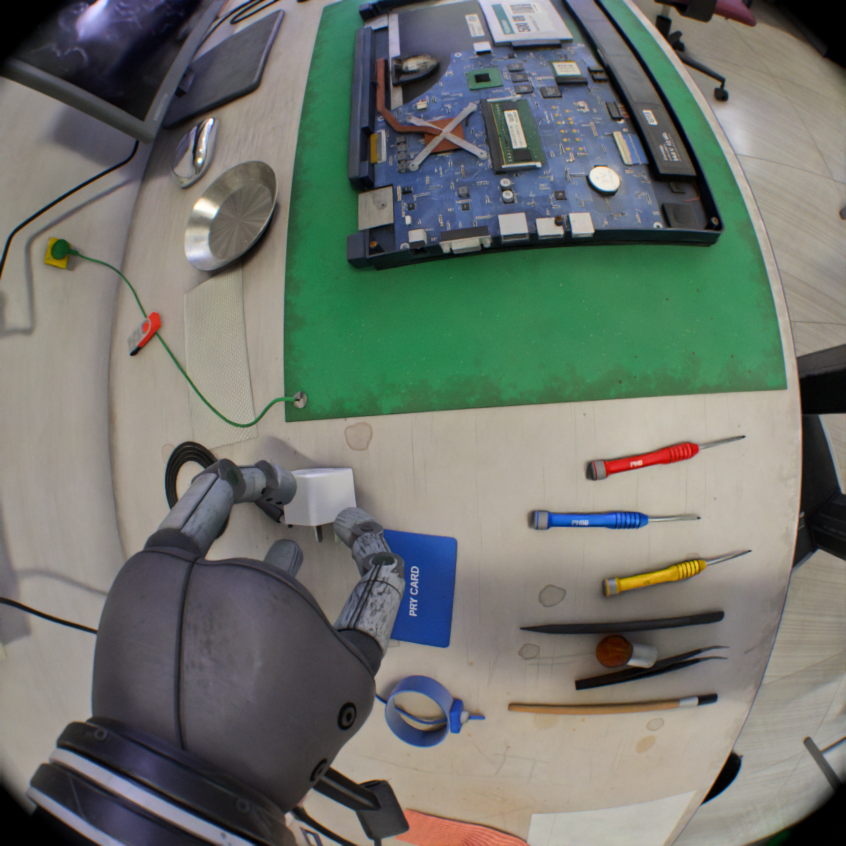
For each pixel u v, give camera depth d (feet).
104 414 1.120
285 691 0.218
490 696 0.760
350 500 0.800
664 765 0.616
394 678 0.825
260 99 0.970
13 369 0.723
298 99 0.920
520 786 0.728
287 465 0.895
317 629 0.277
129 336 1.098
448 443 0.791
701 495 0.647
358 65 0.764
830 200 2.043
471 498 0.779
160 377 1.035
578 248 0.710
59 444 0.912
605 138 0.639
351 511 0.659
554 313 0.727
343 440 0.854
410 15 0.774
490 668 0.762
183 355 1.004
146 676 0.176
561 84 0.655
